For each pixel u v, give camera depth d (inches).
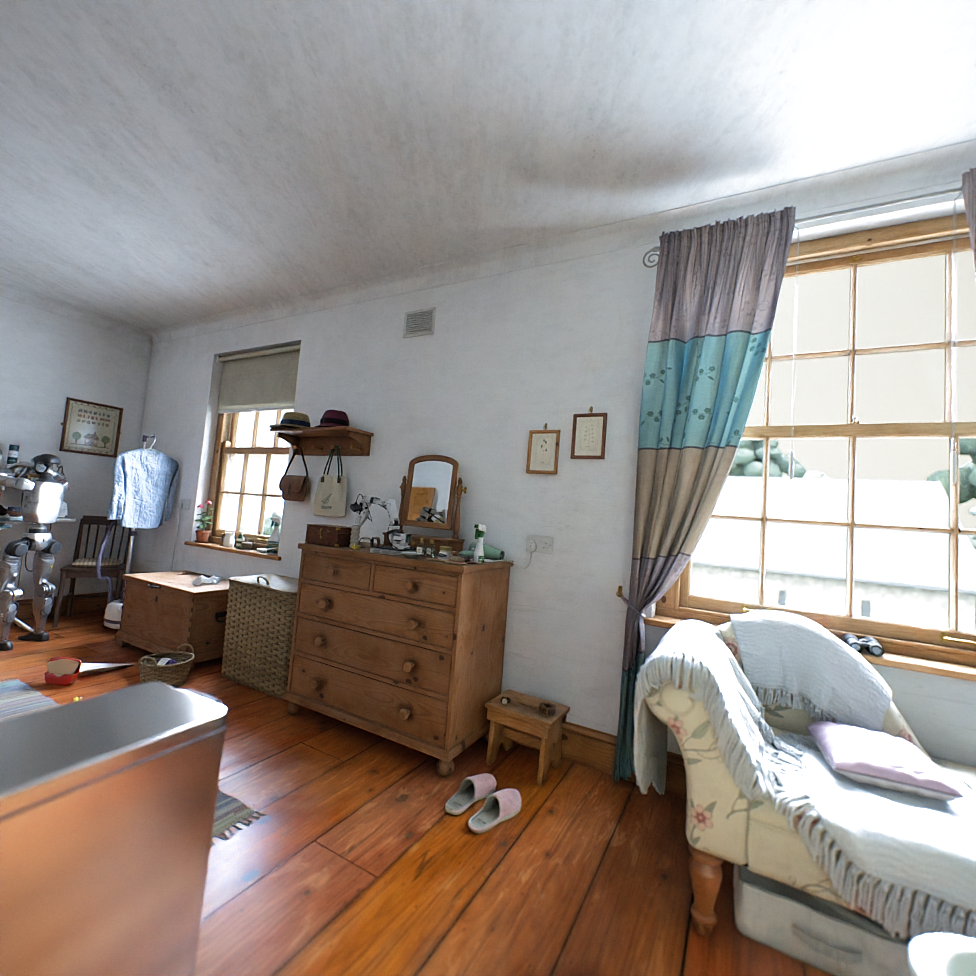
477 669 85.28
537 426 97.46
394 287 119.91
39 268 128.28
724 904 56.00
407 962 45.92
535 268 101.47
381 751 84.98
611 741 83.46
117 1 55.98
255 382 148.57
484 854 61.24
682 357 82.36
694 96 62.61
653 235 89.55
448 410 108.66
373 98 66.66
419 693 81.36
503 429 101.23
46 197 95.83
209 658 119.55
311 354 133.34
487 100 65.59
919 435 71.75
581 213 88.18
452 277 111.59
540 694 91.38
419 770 79.73
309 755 81.82
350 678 89.14
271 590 107.88
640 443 82.58
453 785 76.14
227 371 156.67
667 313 82.23
